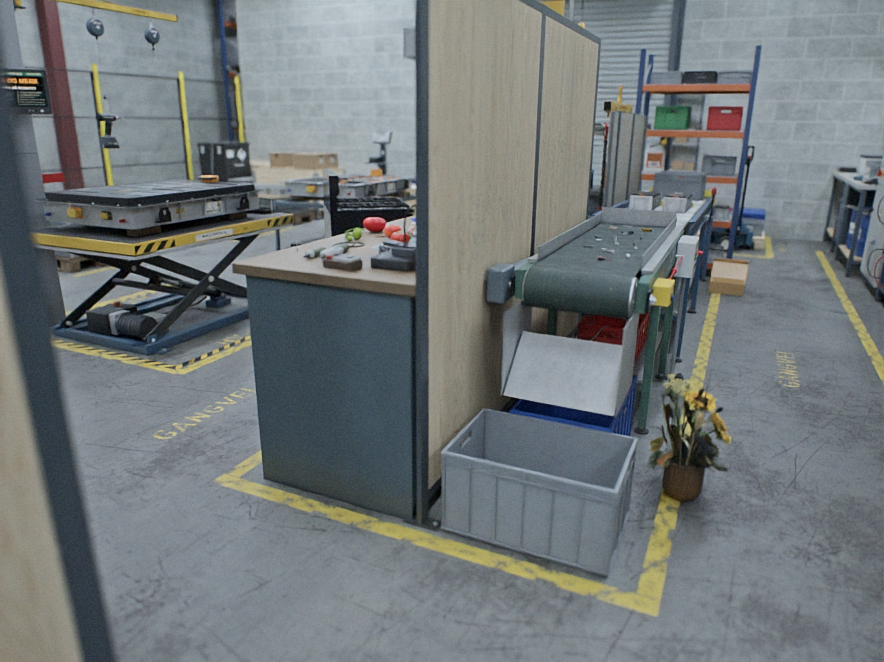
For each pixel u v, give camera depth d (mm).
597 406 2322
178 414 3180
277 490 2530
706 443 2244
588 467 2402
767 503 2470
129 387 3497
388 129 10570
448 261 2207
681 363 3939
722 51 8261
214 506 2418
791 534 2280
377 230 2997
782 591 1997
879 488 2576
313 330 2286
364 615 1888
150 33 4877
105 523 2304
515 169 2713
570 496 2033
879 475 2674
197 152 15528
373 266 2268
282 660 1723
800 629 1843
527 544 2153
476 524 2220
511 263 2836
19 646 950
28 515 937
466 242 2331
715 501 2483
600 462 2376
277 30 10934
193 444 2884
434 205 2047
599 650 1768
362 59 10421
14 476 910
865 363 3967
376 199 5114
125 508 2396
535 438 2463
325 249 2423
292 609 1908
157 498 2464
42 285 909
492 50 2307
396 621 1867
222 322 4532
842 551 2188
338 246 2496
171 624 1841
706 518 2374
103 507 2400
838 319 4887
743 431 3060
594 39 3657
